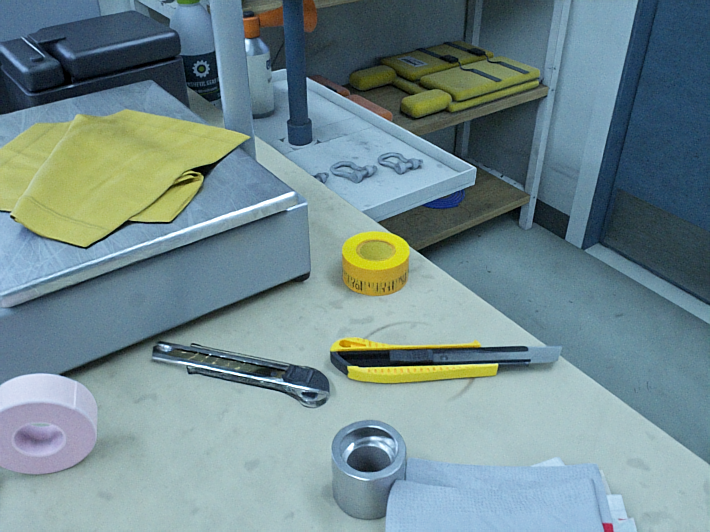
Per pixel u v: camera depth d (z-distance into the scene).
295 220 0.540
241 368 0.497
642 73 1.949
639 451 0.436
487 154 2.529
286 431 0.454
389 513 0.378
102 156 0.541
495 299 2.075
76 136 0.557
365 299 0.572
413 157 1.107
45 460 0.417
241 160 0.559
